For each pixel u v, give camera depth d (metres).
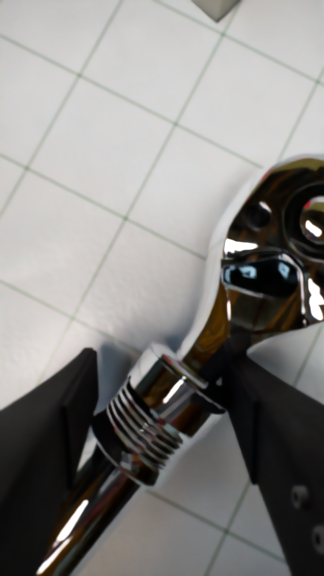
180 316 0.142
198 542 0.135
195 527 0.136
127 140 0.147
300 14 0.154
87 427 0.107
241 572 0.135
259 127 0.149
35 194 0.144
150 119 0.148
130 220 0.144
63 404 0.085
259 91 0.150
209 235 0.145
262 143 0.149
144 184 0.146
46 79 0.148
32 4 0.150
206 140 0.148
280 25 0.153
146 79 0.149
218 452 0.138
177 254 0.144
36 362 0.139
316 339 0.143
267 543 0.136
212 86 0.150
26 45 0.149
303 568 0.059
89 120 0.147
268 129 0.149
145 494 0.136
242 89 0.150
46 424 0.075
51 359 0.139
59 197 0.144
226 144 0.148
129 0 0.152
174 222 0.145
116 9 0.151
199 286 0.143
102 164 0.146
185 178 0.146
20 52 0.148
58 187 0.144
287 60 0.152
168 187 0.146
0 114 0.146
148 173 0.146
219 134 0.148
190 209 0.145
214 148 0.148
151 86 0.149
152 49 0.150
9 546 0.054
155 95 0.149
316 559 0.054
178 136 0.148
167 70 0.150
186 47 0.151
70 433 0.087
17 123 0.146
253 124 0.149
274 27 0.153
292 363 0.142
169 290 0.142
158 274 0.143
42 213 0.143
